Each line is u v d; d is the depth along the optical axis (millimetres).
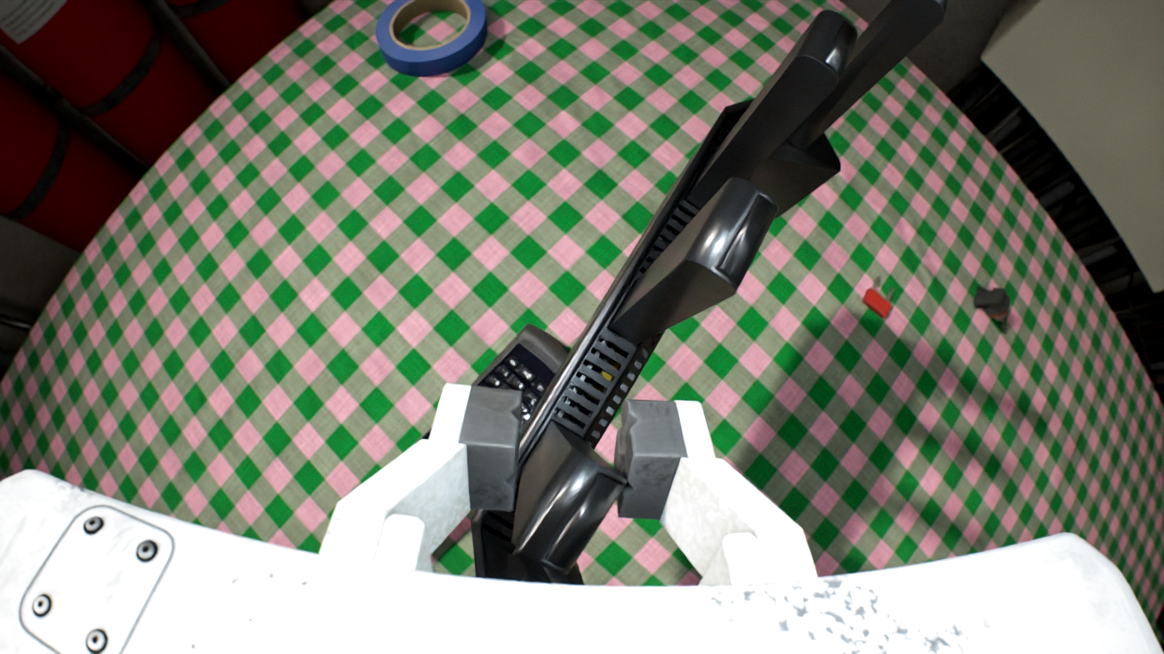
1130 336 753
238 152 454
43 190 721
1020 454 434
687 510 90
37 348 400
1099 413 449
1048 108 522
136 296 420
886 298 453
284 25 1030
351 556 64
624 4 508
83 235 904
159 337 414
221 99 466
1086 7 369
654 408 99
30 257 994
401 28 486
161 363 410
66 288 416
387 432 413
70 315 411
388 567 58
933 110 510
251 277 431
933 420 437
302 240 440
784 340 444
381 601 52
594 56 490
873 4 894
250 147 456
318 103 468
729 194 96
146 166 1226
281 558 55
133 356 409
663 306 130
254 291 428
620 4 507
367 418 414
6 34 467
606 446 420
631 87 485
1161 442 447
